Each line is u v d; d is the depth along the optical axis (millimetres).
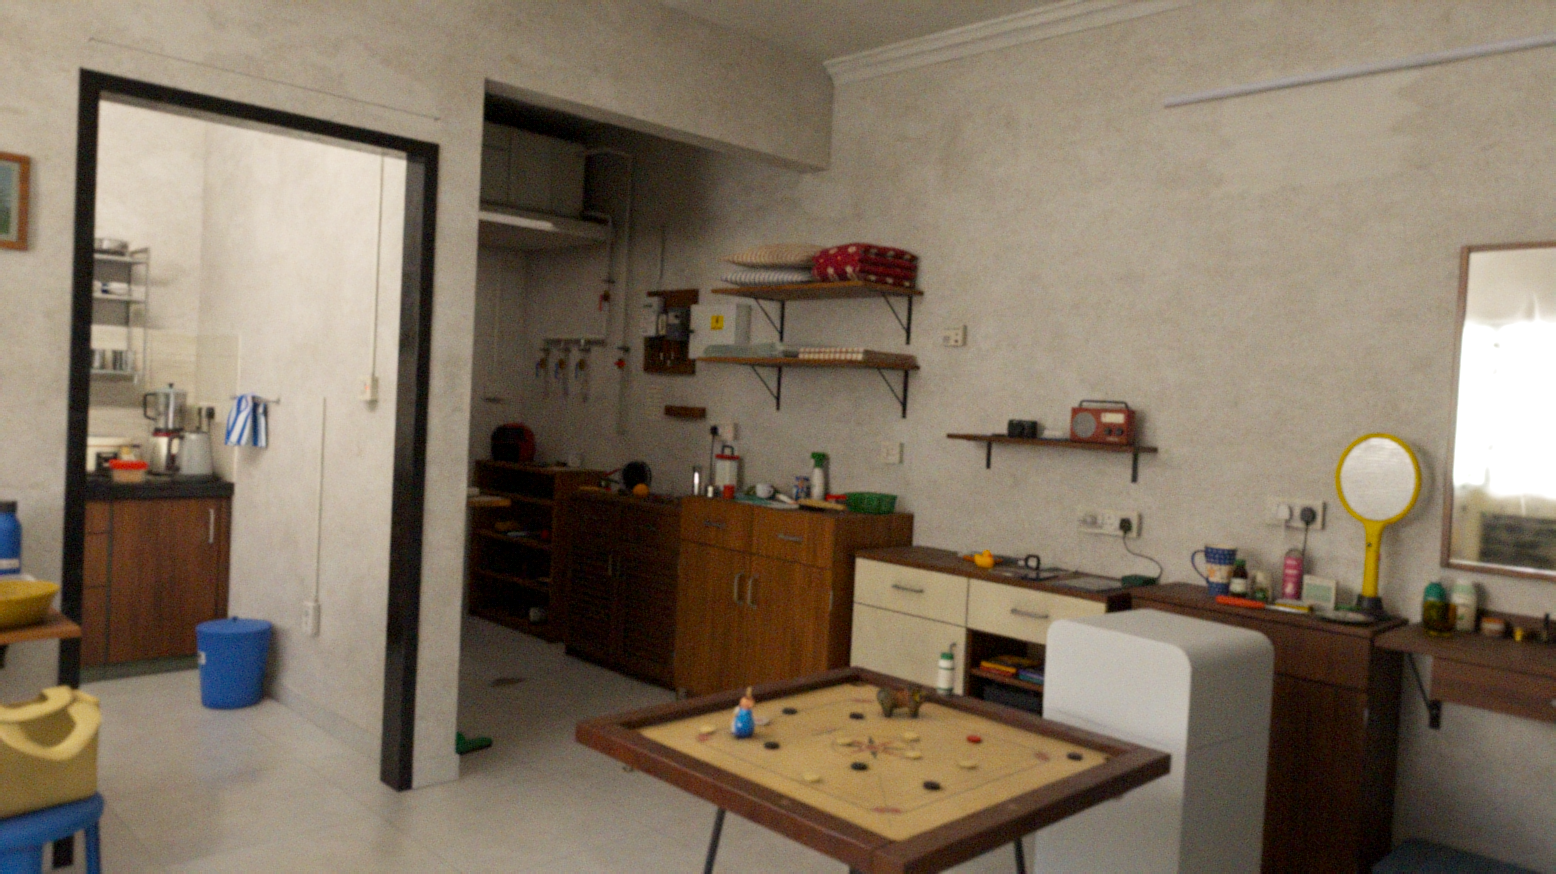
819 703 2541
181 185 5242
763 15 4217
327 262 4236
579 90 3907
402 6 3437
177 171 5227
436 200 3542
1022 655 4023
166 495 4724
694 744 2197
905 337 4505
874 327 4625
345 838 3190
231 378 4958
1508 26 3015
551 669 5220
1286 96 3435
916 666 3931
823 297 4735
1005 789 2028
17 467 2800
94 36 2865
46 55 2795
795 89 4652
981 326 4238
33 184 2790
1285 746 3098
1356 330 3278
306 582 4325
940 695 2586
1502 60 3023
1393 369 3204
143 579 4700
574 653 5507
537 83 3788
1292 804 3081
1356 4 3294
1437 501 3117
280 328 4568
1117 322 3831
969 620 3771
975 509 4243
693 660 4690
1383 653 3026
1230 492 3538
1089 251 3914
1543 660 2660
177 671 4849
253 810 3359
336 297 4170
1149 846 2530
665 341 5590
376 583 3881
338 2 3298
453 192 3590
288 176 4535
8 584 2533
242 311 4893
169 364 5242
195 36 3032
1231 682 2565
